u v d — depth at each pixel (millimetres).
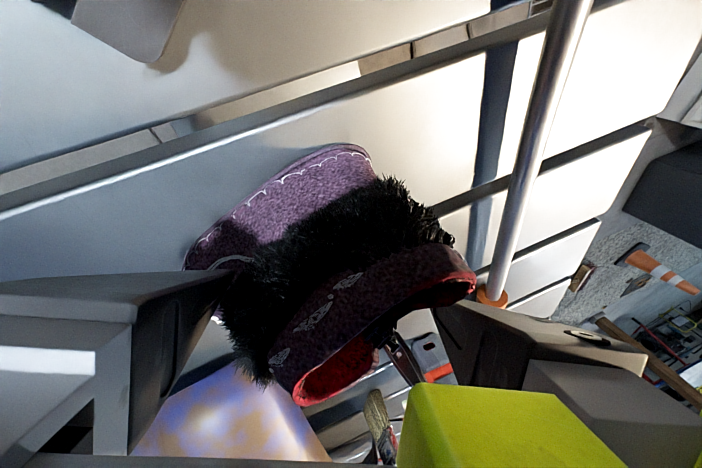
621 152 228
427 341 297
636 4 152
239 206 139
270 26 104
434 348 291
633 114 205
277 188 134
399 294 80
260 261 110
